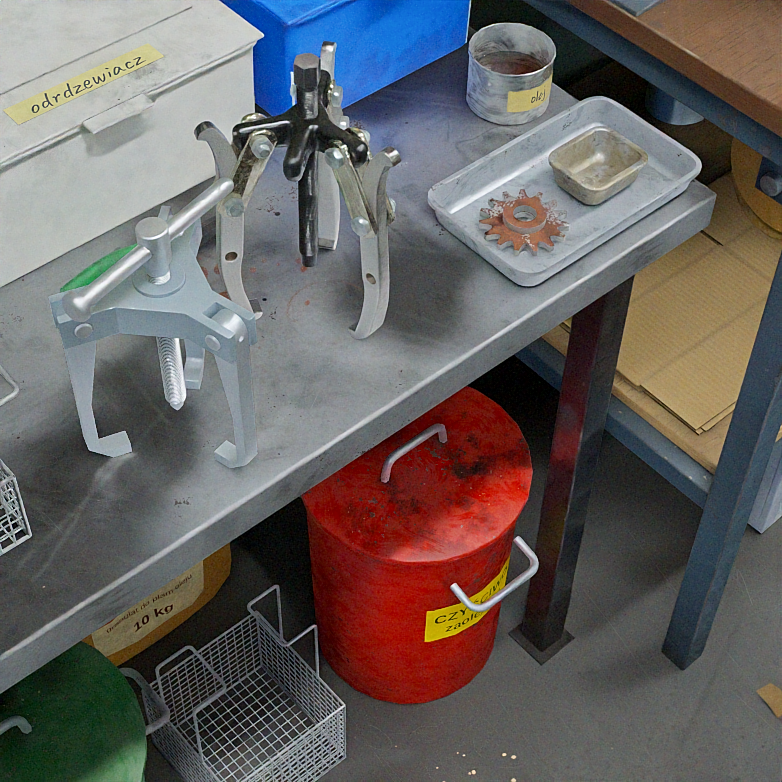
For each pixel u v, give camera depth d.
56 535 1.072
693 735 1.859
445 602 1.698
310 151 1.086
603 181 1.330
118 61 1.224
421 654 1.781
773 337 1.454
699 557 1.752
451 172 1.344
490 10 1.979
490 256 1.251
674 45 1.349
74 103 1.187
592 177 1.333
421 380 1.178
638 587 2.003
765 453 1.595
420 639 1.753
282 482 1.117
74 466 1.114
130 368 1.180
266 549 2.033
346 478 1.668
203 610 1.966
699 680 1.910
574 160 1.336
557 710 1.878
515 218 1.279
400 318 1.222
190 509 1.090
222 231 1.135
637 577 2.014
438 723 1.863
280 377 1.177
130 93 1.197
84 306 0.943
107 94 1.196
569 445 1.614
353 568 1.666
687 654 1.886
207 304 1.002
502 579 1.777
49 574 1.050
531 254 1.274
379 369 1.185
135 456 1.122
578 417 1.571
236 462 1.107
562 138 1.370
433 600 1.686
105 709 1.508
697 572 1.772
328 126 1.076
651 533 2.063
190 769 1.750
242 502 1.097
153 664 1.911
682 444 1.717
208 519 1.084
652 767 1.829
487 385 2.238
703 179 2.013
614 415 1.756
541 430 2.182
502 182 1.334
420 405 1.192
